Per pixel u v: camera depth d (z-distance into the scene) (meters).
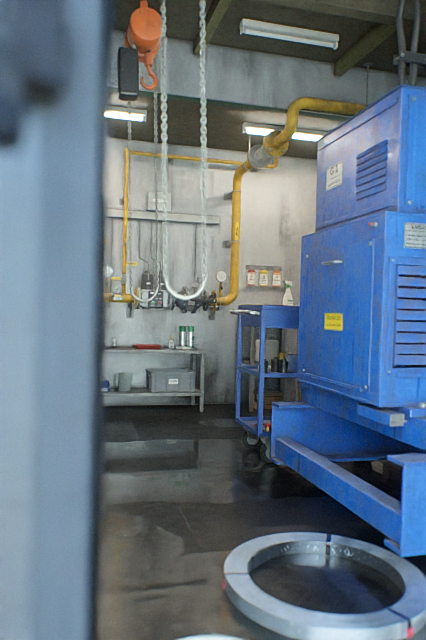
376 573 1.849
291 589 1.726
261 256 5.217
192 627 1.504
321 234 2.438
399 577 1.758
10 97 0.343
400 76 2.183
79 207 0.461
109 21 0.591
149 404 4.982
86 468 0.471
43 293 0.449
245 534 2.143
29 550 0.448
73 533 0.467
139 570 1.823
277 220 5.248
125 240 4.589
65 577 0.465
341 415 2.473
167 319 5.004
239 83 3.669
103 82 0.588
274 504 2.487
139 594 1.670
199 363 5.090
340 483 2.181
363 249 2.083
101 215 0.591
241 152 5.142
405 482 1.745
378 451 3.016
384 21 2.861
